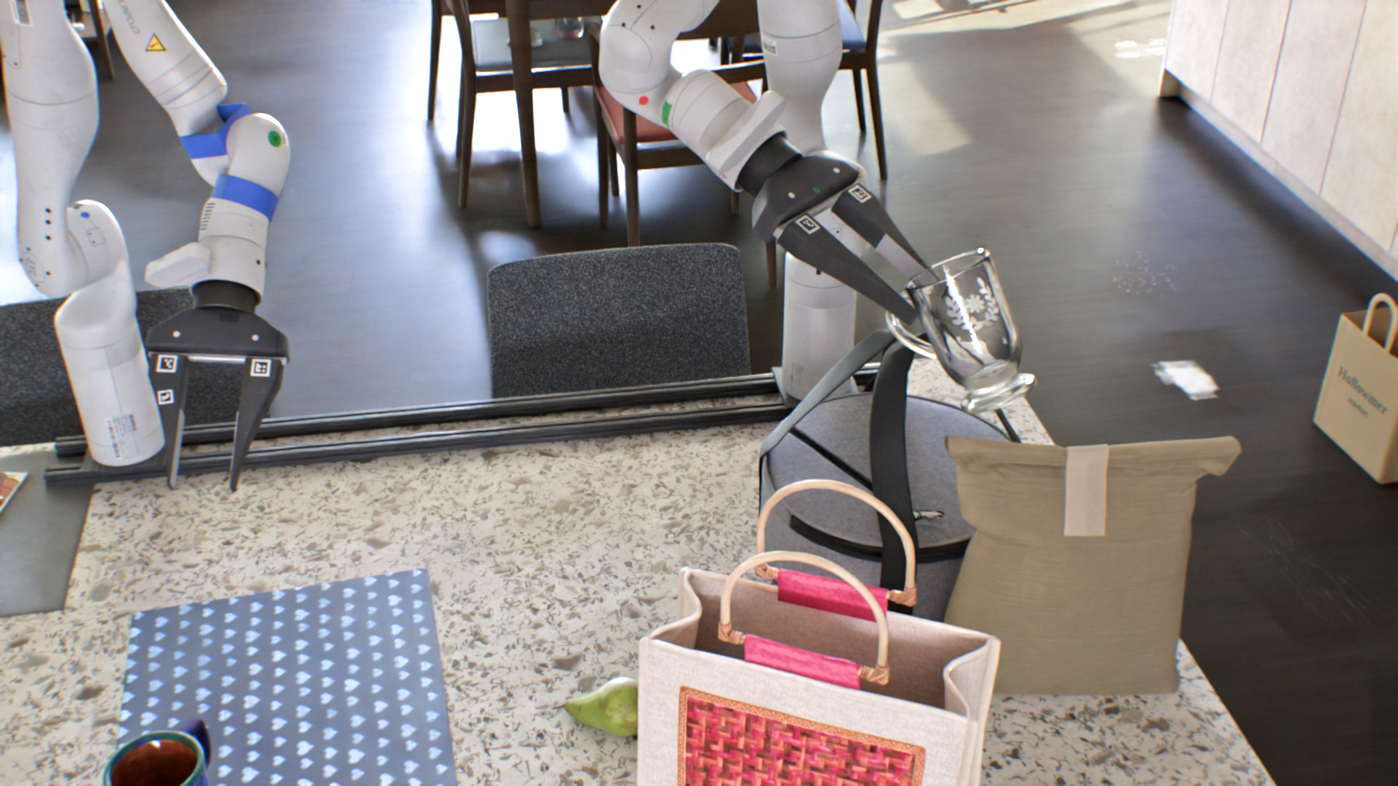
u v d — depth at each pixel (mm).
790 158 1390
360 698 1552
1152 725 1497
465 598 1684
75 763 1486
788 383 1969
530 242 4428
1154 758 1460
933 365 2080
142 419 1856
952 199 4610
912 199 4616
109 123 5283
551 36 4575
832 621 1352
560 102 5354
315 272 4299
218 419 2200
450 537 1778
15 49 1531
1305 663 2859
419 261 4342
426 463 1908
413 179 4824
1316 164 4325
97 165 4976
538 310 2200
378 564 1739
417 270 4295
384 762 1476
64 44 1534
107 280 1782
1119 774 1443
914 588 1291
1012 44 5751
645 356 2260
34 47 1526
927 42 5791
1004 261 4261
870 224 1408
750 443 1930
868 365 2084
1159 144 4925
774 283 4148
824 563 1184
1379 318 3418
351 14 6230
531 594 1687
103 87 5582
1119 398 3649
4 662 1612
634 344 2251
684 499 1831
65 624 1662
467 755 1483
